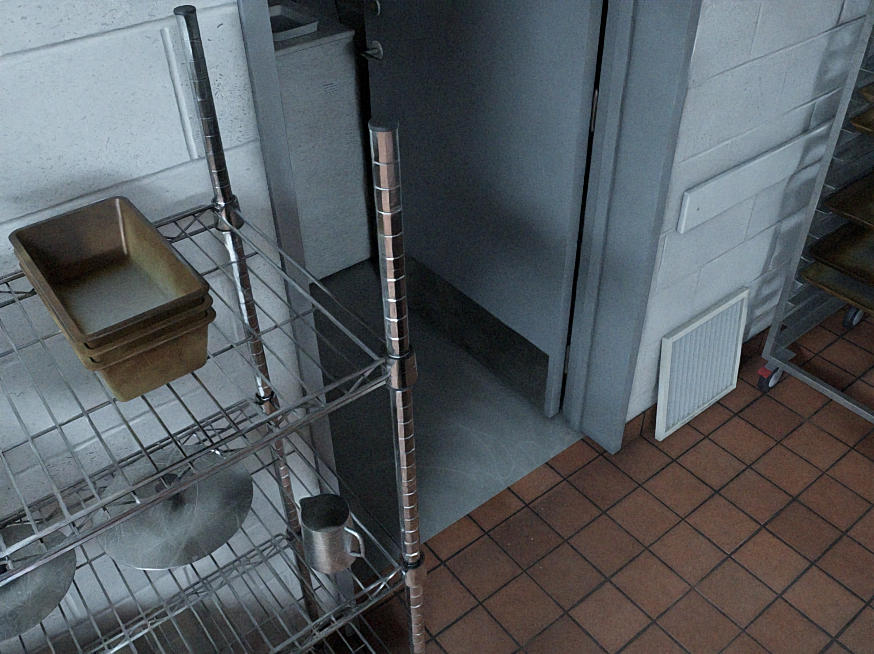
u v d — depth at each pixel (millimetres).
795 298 2497
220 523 1134
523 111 2135
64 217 896
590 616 2094
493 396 2747
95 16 967
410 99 2542
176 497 1157
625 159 1979
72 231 907
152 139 1090
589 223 2179
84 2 952
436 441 2590
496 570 2209
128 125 1060
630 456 2523
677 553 2239
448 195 2590
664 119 1833
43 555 674
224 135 1155
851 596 2120
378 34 2538
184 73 1072
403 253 782
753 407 2679
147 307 872
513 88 2130
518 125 2174
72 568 1086
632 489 2420
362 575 2205
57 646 1447
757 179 2203
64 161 1030
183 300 767
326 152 2980
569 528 2314
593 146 2049
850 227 2474
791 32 1980
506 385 2789
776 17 1904
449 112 2403
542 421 2650
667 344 2357
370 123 695
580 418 2575
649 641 2035
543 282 2369
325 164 3004
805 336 2961
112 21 982
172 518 1132
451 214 2621
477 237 2553
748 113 2042
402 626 2083
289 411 804
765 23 1887
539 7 1935
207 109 1030
